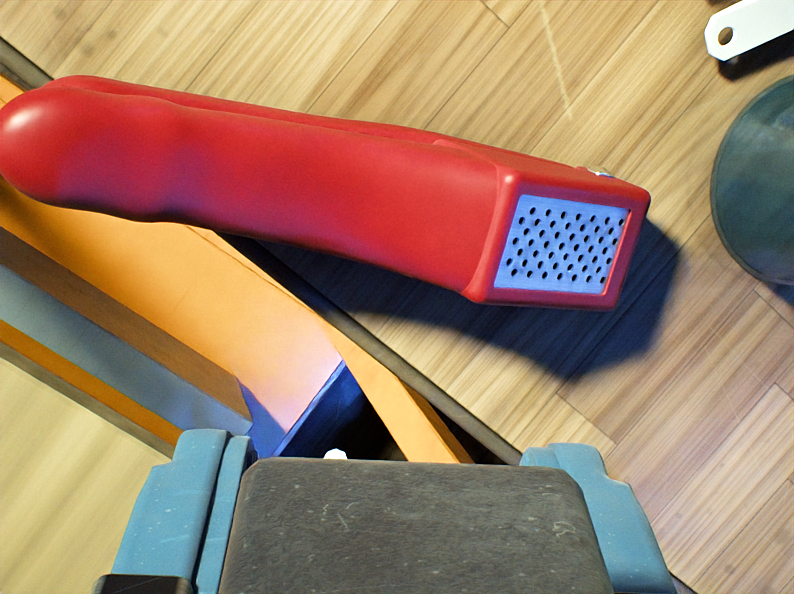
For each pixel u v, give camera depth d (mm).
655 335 418
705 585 450
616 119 393
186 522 153
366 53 369
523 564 98
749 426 436
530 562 98
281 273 381
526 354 408
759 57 399
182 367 882
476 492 108
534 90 384
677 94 396
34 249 901
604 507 161
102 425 364
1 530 366
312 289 386
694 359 424
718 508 443
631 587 144
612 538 154
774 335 428
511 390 411
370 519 103
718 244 414
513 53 379
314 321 974
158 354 870
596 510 160
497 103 383
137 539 150
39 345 391
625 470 429
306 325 973
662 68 392
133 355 843
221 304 953
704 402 429
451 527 102
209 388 880
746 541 449
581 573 97
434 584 95
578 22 382
